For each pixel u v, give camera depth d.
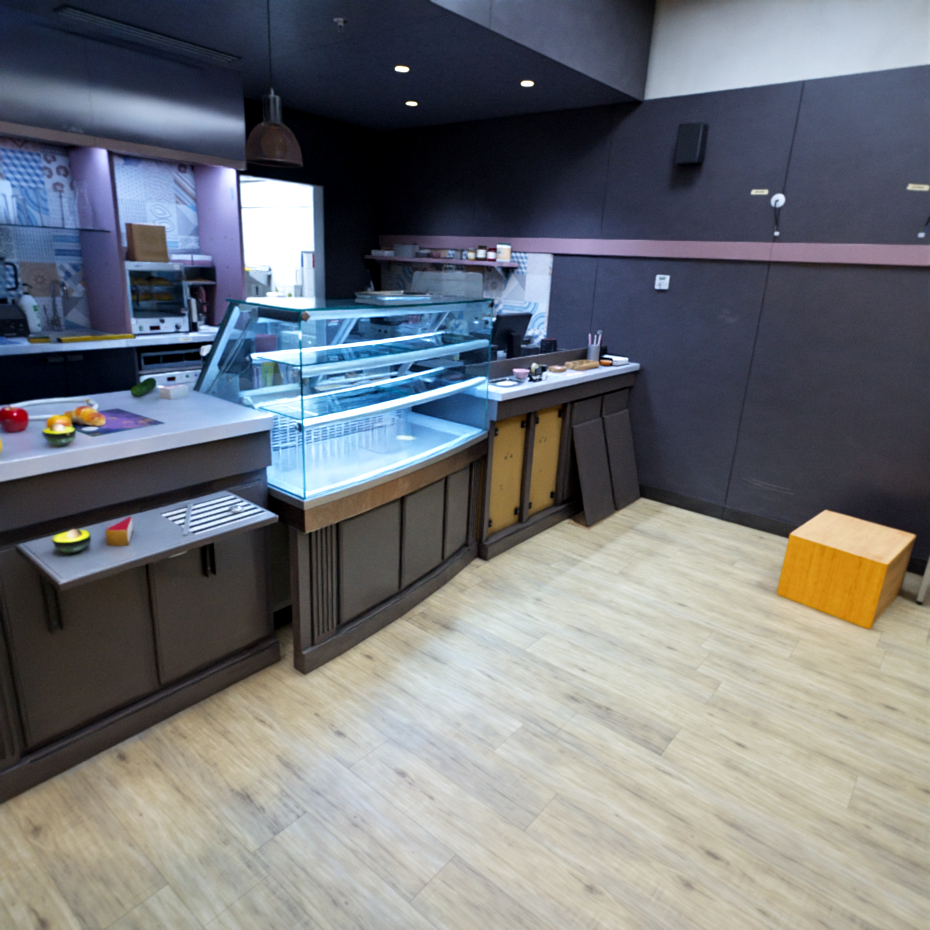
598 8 3.503
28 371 3.420
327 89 4.201
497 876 1.743
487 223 5.027
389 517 2.758
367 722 2.287
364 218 5.608
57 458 1.773
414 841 1.834
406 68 3.622
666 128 4.031
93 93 3.338
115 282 3.770
